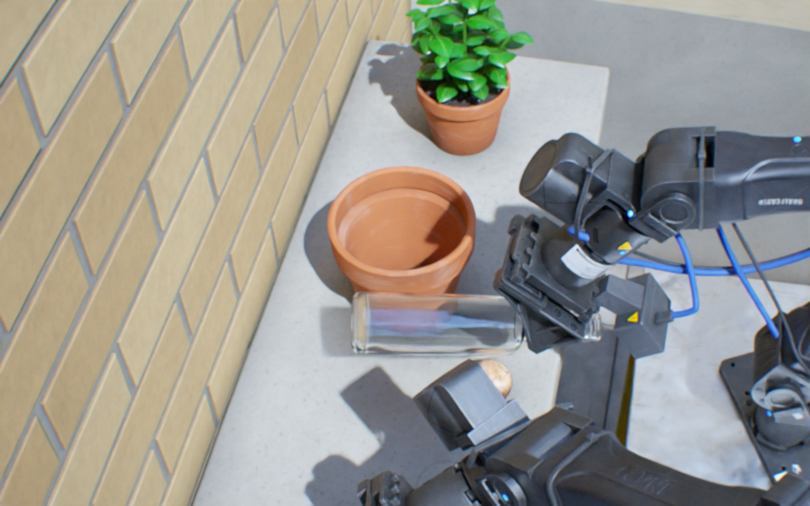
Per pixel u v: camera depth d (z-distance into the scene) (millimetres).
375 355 1330
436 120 1482
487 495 903
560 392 2104
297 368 1321
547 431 887
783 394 1143
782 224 2131
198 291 1163
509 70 1631
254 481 1229
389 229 1359
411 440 1257
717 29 1844
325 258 1423
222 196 1197
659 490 774
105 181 916
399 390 1298
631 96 1990
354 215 1318
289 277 1406
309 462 1243
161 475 1123
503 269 1097
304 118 1442
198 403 1214
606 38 1910
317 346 1340
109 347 967
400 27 1895
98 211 911
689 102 1970
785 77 1882
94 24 853
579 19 1894
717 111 1970
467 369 942
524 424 917
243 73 1204
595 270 1079
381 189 1331
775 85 1899
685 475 780
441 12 1381
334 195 1489
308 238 1445
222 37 1125
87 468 948
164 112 1012
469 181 1497
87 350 924
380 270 1223
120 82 922
